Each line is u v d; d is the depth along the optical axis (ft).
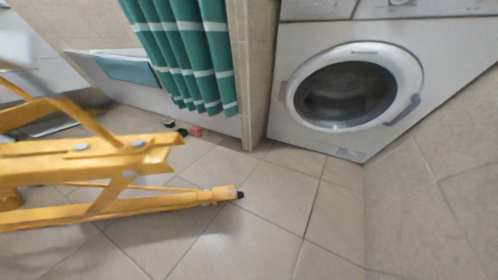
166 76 1.853
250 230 1.698
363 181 2.281
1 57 0.430
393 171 1.719
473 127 1.096
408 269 1.046
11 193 1.700
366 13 1.228
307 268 1.421
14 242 1.590
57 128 3.425
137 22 1.403
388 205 1.532
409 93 1.407
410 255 1.079
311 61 1.583
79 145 0.837
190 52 1.399
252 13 1.223
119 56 2.695
